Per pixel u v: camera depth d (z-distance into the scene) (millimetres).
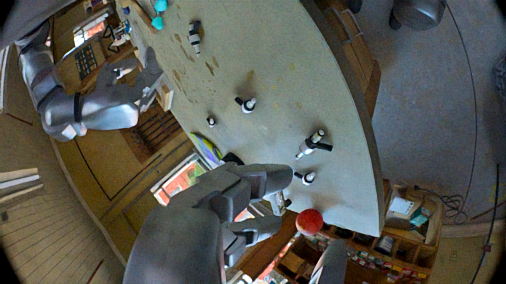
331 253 70
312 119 207
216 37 228
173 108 814
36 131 839
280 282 876
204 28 230
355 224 281
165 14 277
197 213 58
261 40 179
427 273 329
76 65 1679
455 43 218
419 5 85
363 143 167
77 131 109
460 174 427
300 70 172
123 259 1530
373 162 177
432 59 386
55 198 885
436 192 652
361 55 469
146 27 407
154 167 2420
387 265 602
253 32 178
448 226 546
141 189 2245
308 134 231
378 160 194
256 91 252
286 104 224
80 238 978
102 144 1984
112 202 1906
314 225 316
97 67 1897
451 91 362
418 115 611
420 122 618
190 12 222
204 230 51
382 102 775
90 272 707
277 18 144
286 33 150
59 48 1281
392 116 766
